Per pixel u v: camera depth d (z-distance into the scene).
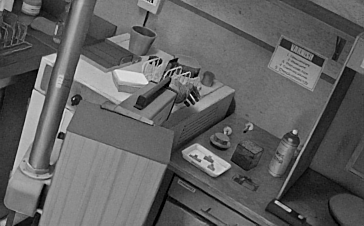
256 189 2.168
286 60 2.469
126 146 1.291
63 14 2.981
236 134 2.492
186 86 2.150
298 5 2.200
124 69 2.432
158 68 2.537
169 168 2.179
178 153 2.229
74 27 1.360
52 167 1.604
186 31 2.680
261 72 2.547
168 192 2.255
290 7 2.155
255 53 2.536
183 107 2.303
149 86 1.846
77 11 1.342
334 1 2.285
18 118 2.627
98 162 1.309
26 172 1.554
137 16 2.791
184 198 2.224
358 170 2.301
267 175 2.280
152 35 2.604
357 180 2.335
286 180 2.084
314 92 2.444
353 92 2.242
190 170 2.154
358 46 1.811
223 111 2.585
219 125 2.516
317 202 2.218
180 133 2.250
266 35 2.484
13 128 2.636
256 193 2.149
